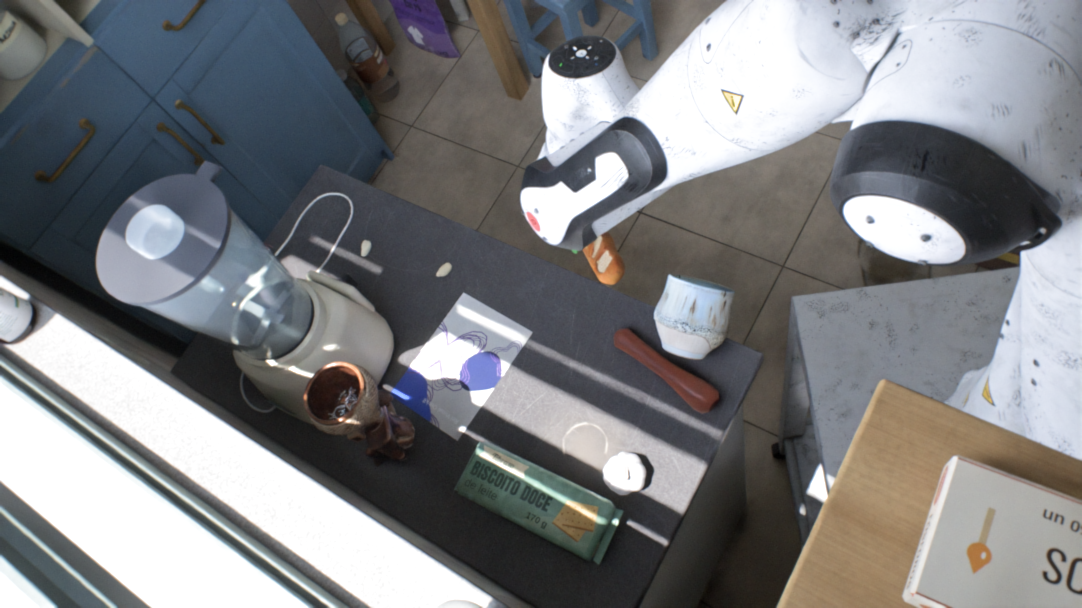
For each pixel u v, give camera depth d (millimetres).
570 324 1088
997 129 403
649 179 618
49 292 1478
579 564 951
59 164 1529
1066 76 411
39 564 369
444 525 1011
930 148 405
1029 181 409
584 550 907
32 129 1461
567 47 800
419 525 1019
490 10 2092
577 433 1021
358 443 1088
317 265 1234
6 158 1442
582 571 947
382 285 1189
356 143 2229
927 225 418
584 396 1040
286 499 684
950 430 355
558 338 1084
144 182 1702
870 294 1061
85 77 1507
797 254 1977
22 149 1460
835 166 456
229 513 692
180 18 1626
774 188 2070
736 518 1688
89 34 1509
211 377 1192
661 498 961
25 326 825
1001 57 408
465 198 2292
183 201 835
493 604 606
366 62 2347
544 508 938
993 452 348
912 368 1008
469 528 1002
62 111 1495
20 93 1482
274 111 1930
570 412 1035
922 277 1878
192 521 648
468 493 969
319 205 1284
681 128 583
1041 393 608
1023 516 315
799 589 343
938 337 1017
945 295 1037
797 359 1196
